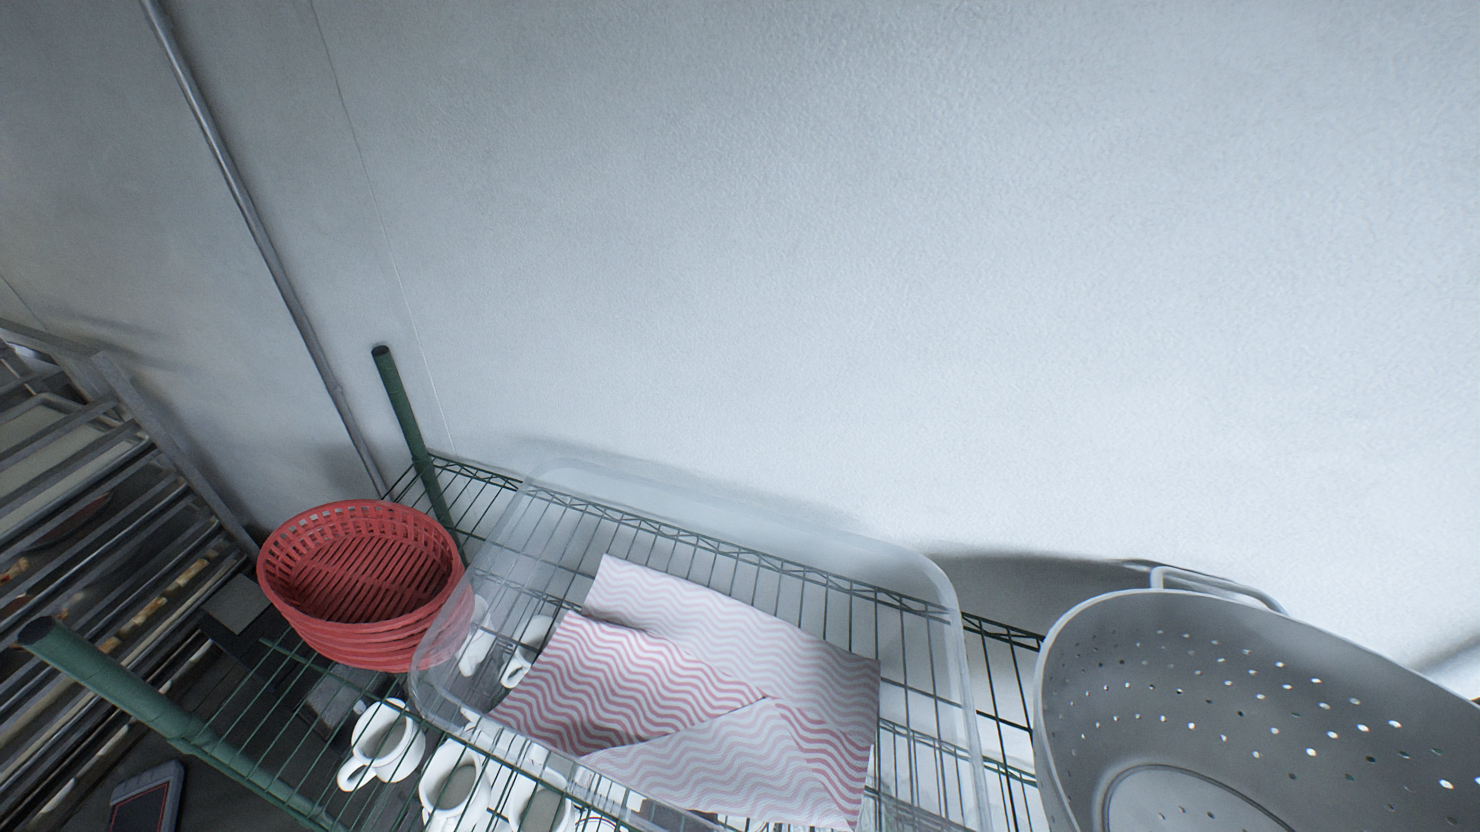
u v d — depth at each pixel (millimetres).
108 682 477
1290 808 438
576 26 428
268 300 837
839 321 492
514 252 590
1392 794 413
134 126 711
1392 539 423
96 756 1266
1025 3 323
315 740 1158
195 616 1305
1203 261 364
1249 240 349
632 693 559
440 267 648
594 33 426
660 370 611
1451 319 334
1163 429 439
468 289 652
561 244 560
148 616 1266
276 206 697
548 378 693
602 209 517
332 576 603
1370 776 422
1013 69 343
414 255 653
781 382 557
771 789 481
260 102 602
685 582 642
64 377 1387
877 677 545
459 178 560
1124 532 509
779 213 454
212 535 1316
